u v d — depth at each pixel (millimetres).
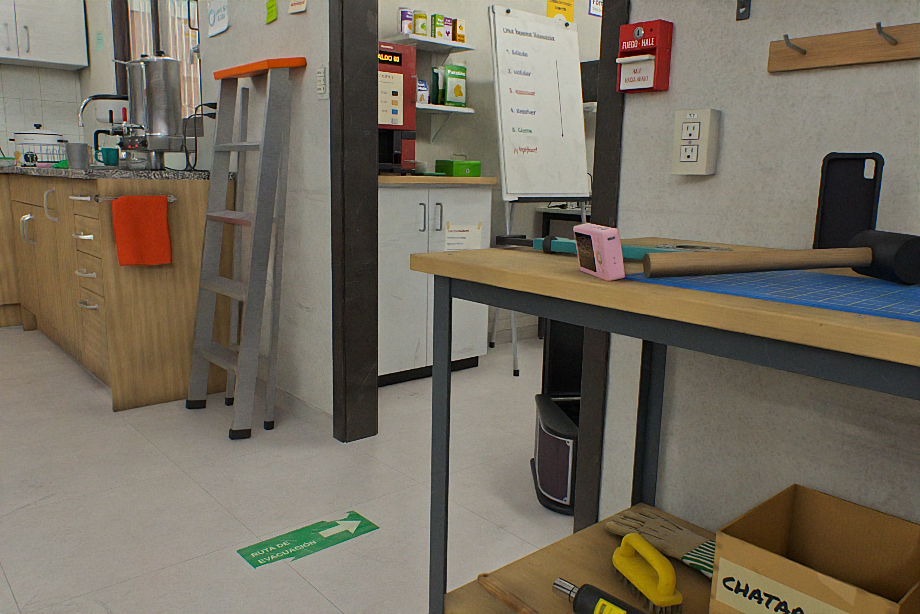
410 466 2265
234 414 2424
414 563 1704
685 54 1343
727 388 1348
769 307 658
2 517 1884
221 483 2115
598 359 1559
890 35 1069
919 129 1067
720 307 670
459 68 3242
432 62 3347
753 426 1317
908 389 587
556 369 2289
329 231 2393
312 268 2506
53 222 3147
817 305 662
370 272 2404
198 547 1755
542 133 3392
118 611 1496
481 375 3305
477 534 1847
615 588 1176
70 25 4180
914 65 1064
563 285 815
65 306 3138
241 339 2406
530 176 3339
